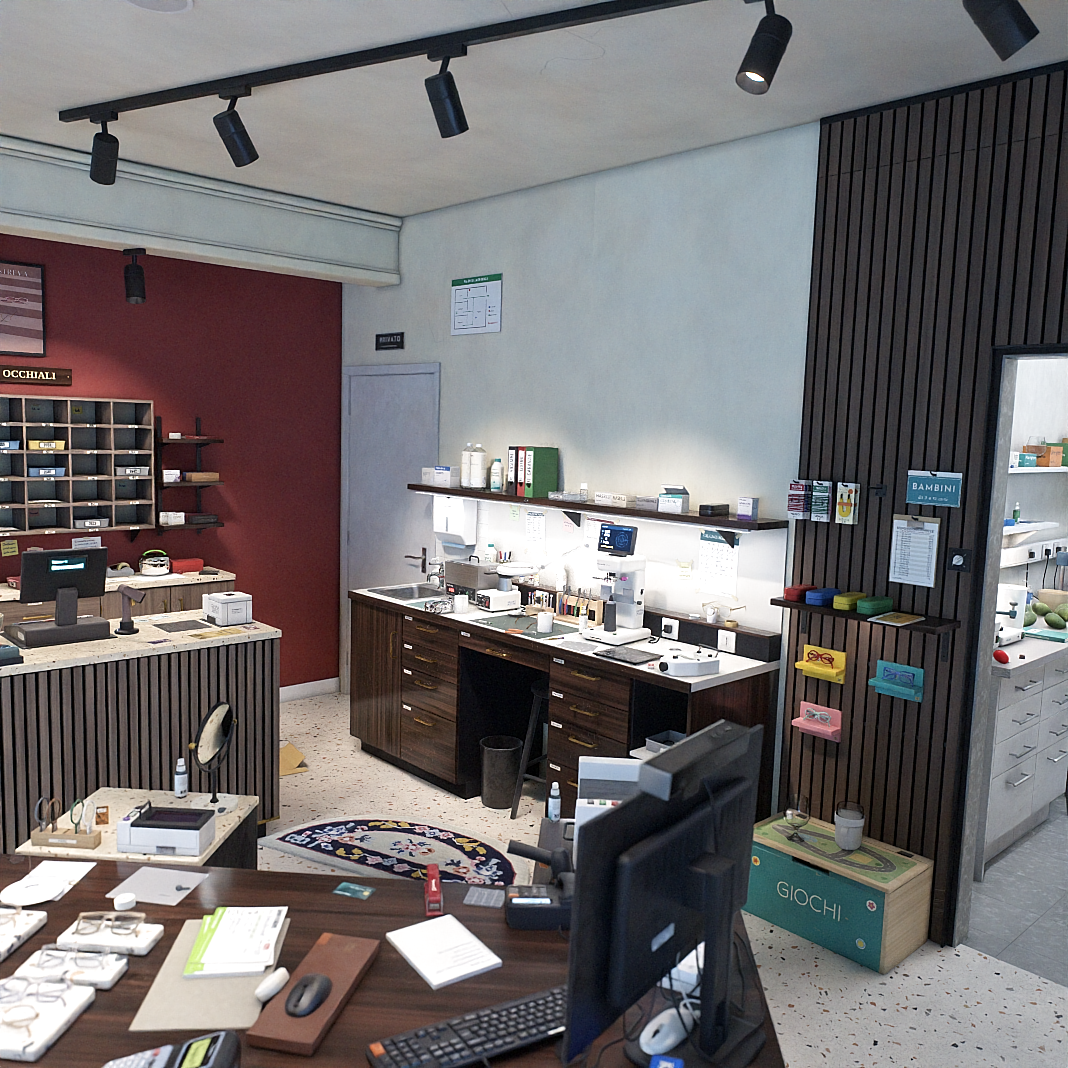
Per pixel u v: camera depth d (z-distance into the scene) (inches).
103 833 96.44
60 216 172.04
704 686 139.21
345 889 85.65
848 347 140.05
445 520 206.77
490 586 191.17
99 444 201.42
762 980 125.24
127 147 168.79
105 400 194.57
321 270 207.47
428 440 217.65
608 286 175.15
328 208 206.45
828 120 140.27
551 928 79.73
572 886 81.08
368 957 73.03
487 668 182.30
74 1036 64.42
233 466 225.32
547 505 177.62
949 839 133.01
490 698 183.64
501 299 196.62
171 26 115.43
